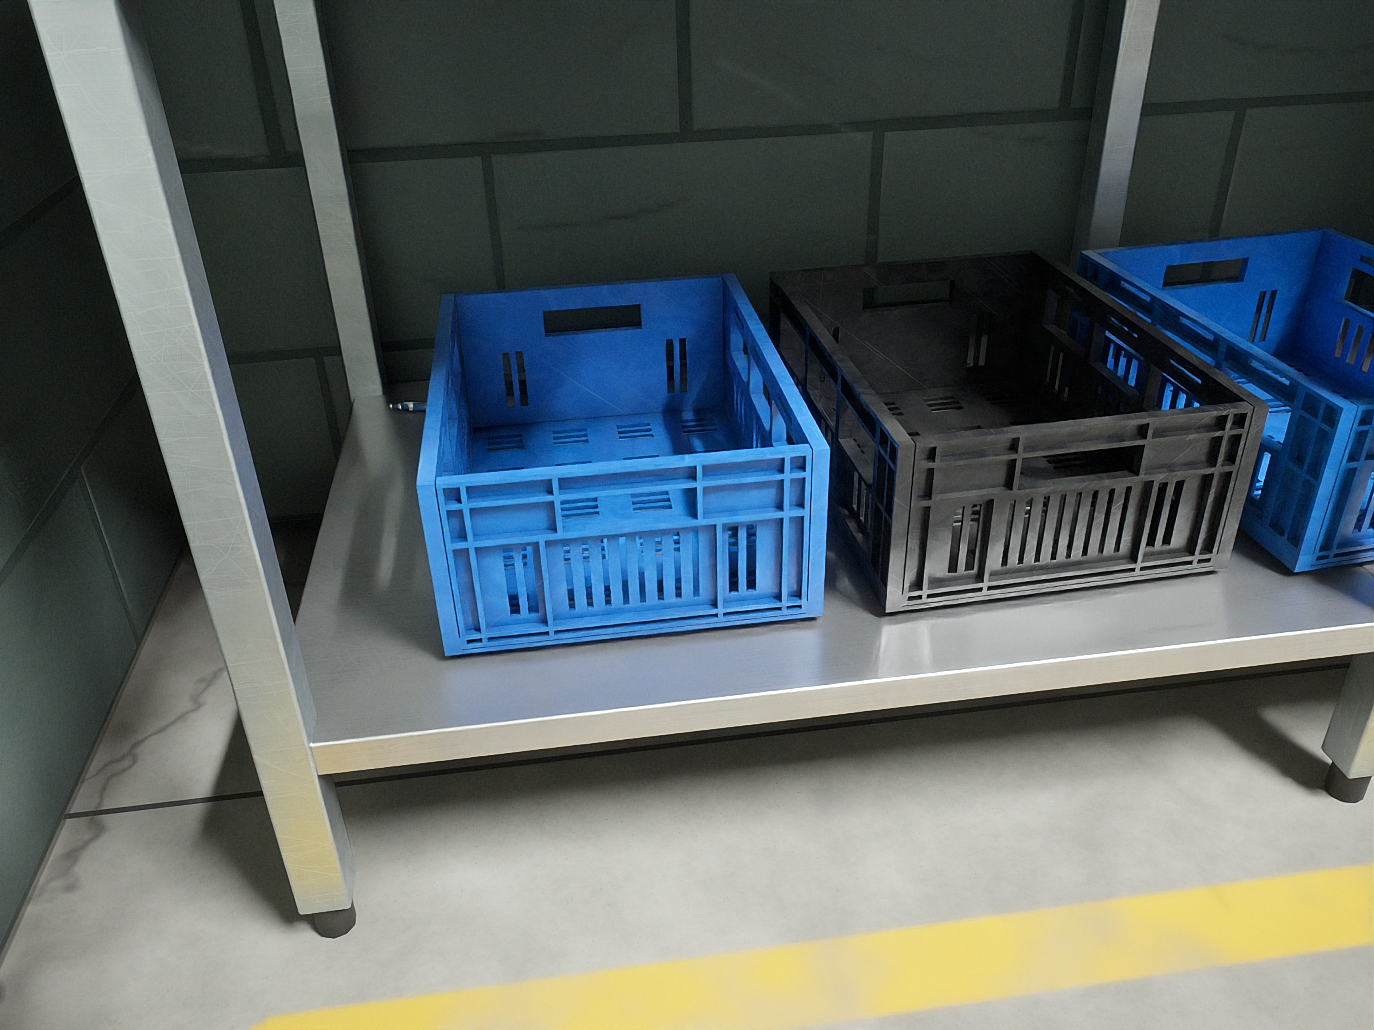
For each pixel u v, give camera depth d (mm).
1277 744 1055
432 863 958
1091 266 1178
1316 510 903
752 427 1064
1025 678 859
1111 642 872
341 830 866
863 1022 819
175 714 1133
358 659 878
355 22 1174
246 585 717
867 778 1031
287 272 1293
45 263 1081
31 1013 843
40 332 1056
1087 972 849
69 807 1019
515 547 835
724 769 1046
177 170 618
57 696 1021
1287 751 1047
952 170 1344
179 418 655
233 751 1084
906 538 866
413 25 1183
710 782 1032
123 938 900
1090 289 1091
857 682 839
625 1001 838
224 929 905
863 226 1364
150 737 1104
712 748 1070
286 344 1336
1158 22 1290
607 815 1000
